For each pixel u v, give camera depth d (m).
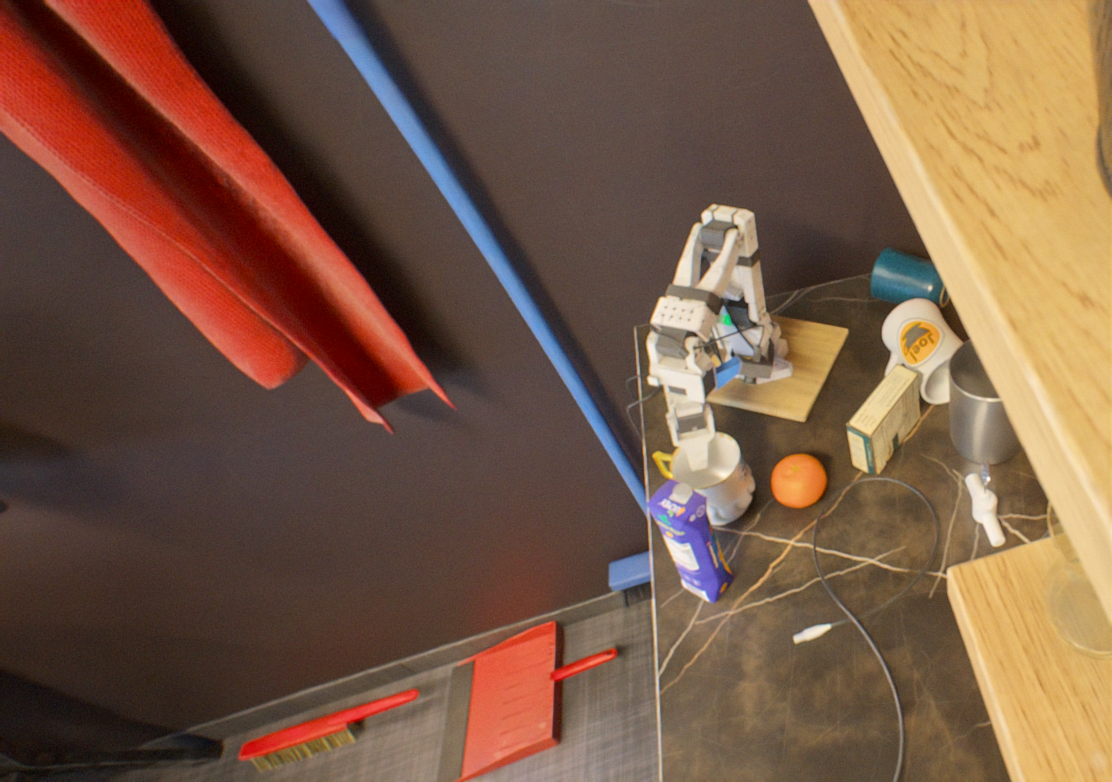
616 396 1.327
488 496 1.413
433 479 1.344
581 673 1.712
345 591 1.484
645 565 1.626
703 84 0.987
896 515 0.902
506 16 0.879
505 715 1.663
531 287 1.127
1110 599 0.169
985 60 0.289
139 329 1.029
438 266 1.066
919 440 0.972
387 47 0.873
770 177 1.108
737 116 1.029
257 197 0.886
